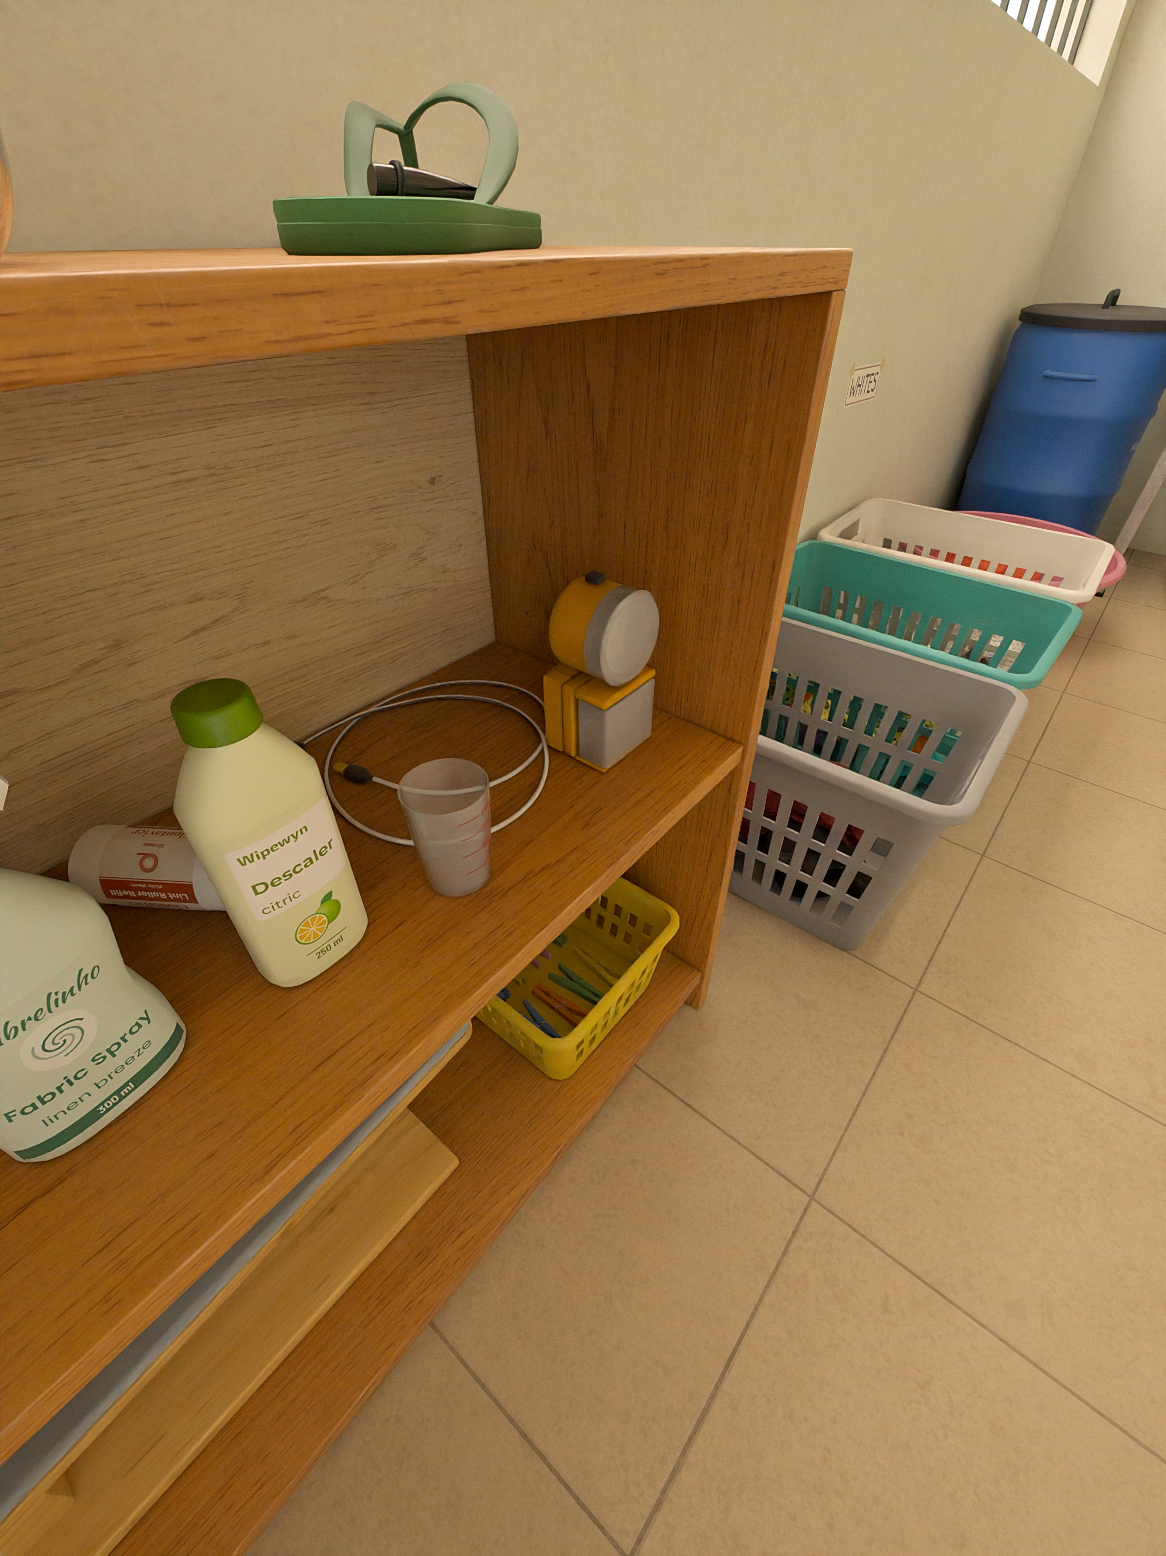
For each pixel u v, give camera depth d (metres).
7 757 0.401
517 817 0.482
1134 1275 0.599
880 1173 0.665
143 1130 0.314
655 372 0.442
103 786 0.451
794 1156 0.678
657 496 0.488
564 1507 0.490
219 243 0.388
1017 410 1.686
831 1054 0.762
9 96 0.305
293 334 0.161
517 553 0.611
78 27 0.312
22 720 0.399
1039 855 1.006
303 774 0.316
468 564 0.624
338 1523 0.483
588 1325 0.572
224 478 0.432
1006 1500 0.492
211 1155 0.306
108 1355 0.260
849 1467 0.505
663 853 0.693
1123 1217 0.634
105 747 0.442
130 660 0.432
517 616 0.654
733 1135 0.694
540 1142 0.614
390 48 0.415
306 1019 0.359
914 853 0.699
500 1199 0.578
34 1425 0.244
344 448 0.486
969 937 0.889
